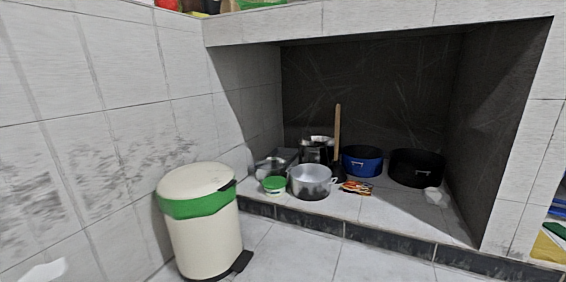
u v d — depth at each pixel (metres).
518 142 0.606
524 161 0.613
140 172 0.725
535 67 0.555
